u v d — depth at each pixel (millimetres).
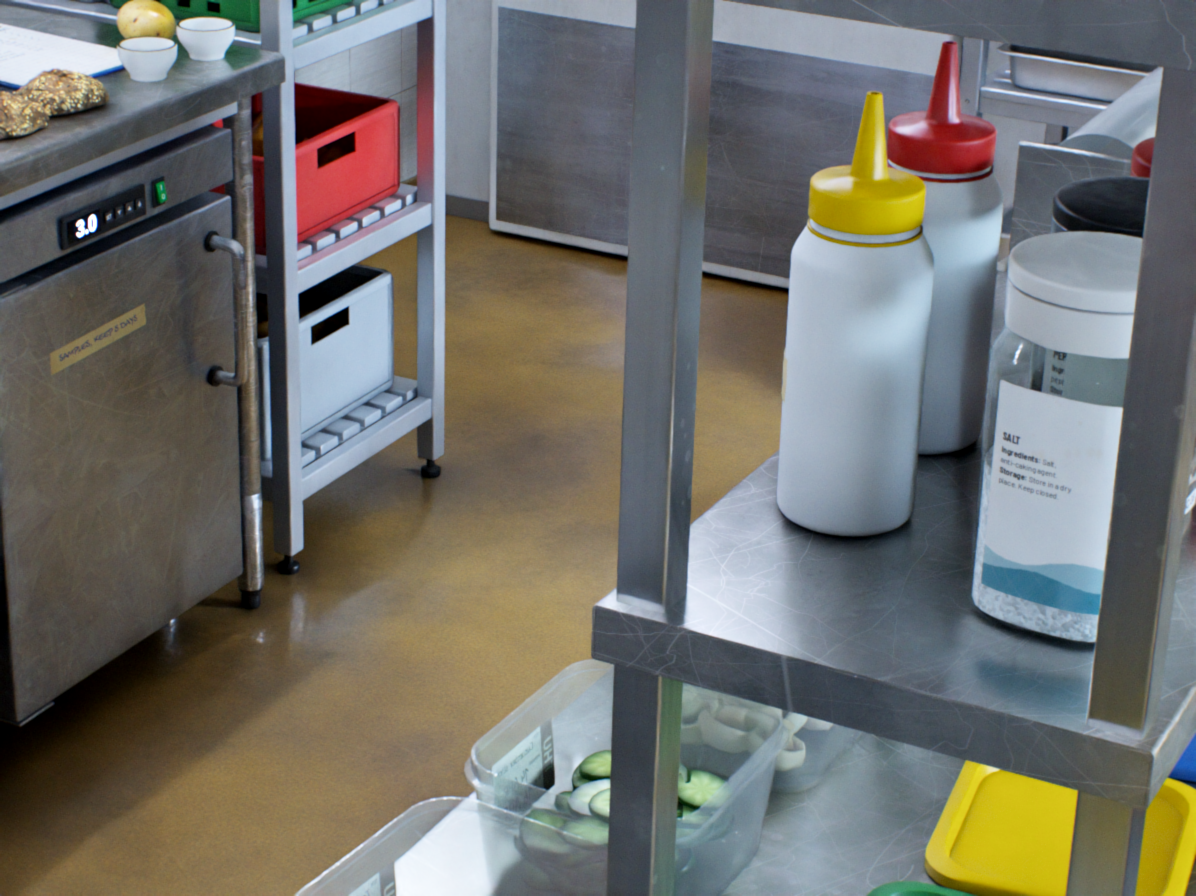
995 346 1470
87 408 3383
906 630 1148
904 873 1642
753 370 4838
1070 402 1095
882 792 1732
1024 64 4276
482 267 5318
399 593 3958
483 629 3858
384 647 3798
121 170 3362
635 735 1187
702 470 4412
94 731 3552
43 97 3274
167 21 3561
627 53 5186
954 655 1128
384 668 3739
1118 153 1564
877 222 1173
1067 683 1107
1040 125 4917
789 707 1133
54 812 3359
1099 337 1082
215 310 3601
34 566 3353
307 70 5110
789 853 1660
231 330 3647
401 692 3676
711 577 1191
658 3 1051
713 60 5101
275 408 3897
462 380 4753
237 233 3650
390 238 4059
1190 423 1019
